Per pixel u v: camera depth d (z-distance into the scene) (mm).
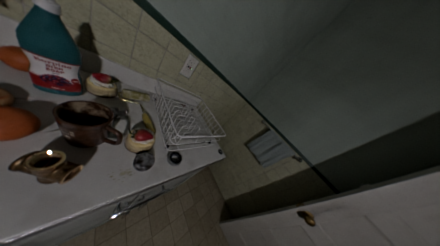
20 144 149
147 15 306
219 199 1275
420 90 508
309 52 855
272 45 675
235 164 1259
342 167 685
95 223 442
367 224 464
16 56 189
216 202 1216
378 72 608
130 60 377
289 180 882
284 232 685
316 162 780
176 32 374
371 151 607
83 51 288
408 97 532
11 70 198
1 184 119
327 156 741
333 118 735
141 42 351
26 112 149
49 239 285
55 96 224
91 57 306
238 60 642
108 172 202
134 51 361
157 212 792
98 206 165
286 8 508
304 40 795
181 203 955
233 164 1278
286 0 475
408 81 535
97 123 232
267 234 745
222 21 425
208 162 433
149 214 752
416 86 517
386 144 572
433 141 475
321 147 768
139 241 628
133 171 233
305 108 853
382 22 604
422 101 503
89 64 316
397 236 404
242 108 1254
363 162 625
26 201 124
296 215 636
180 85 577
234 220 928
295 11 546
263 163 972
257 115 1123
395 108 559
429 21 497
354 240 488
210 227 972
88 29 271
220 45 507
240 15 438
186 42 417
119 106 326
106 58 333
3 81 180
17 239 110
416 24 523
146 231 679
